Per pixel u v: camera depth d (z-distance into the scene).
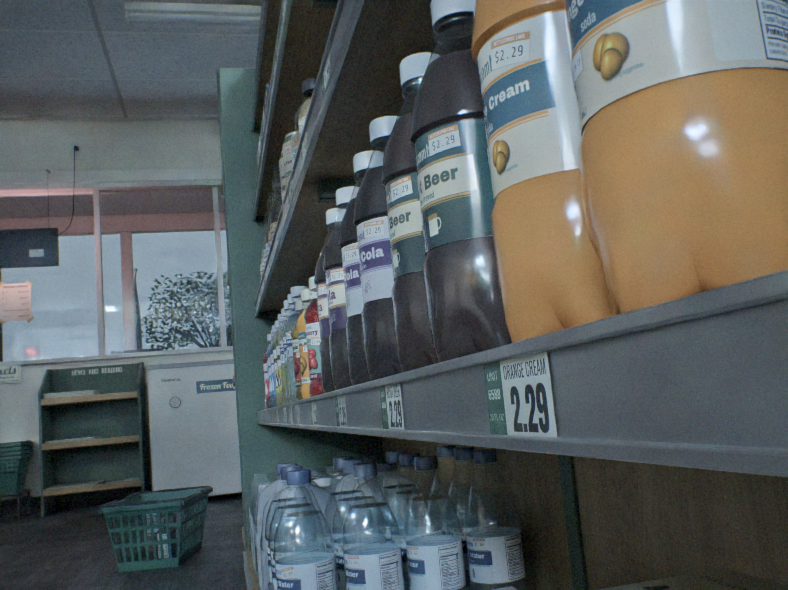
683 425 0.163
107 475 5.011
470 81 0.407
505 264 0.304
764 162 0.200
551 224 0.286
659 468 0.783
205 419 4.592
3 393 4.960
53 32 4.169
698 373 0.157
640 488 0.821
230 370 4.672
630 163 0.215
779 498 0.614
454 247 0.398
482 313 0.388
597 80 0.228
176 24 4.063
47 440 4.788
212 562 2.596
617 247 0.219
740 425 0.145
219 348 5.286
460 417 0.316
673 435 0.167
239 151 2.188
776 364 0.135
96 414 5.056
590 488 0.934
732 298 0.140
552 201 0.286
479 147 0.401
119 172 5.347
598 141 0.225
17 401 4.971
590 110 0.233
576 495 0.969
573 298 0.281
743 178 0.199
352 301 0.676
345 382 0.774
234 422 4.628
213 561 2.613
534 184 0.293
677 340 0.164
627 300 0.217
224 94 2.205
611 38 0.223
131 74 4.758
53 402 4.692
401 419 0.418
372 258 0.594
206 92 5.124
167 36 4.334
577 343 0.204
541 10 0.297
